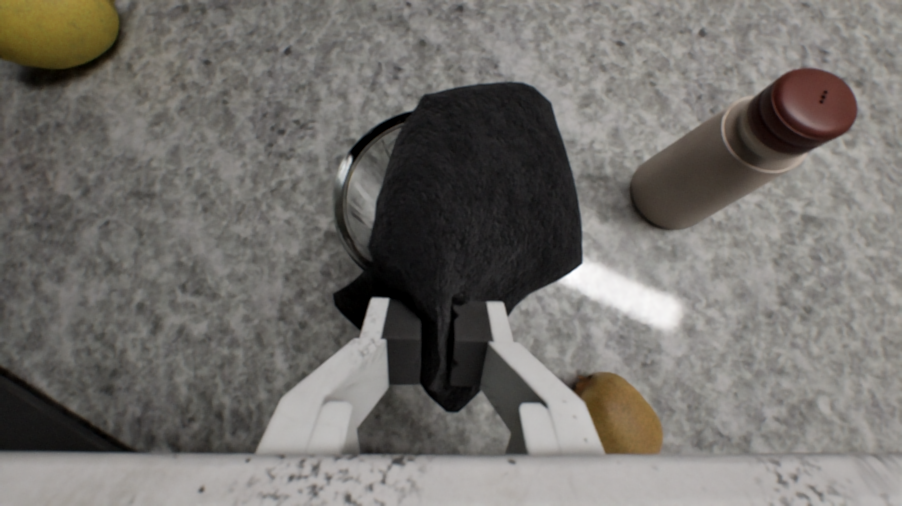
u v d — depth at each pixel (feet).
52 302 0.802
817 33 0.908
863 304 0.752
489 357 0.257
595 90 0.887
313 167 0.860
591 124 0.866
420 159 0.260
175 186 0.859
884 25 0.908
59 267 0.821
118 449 0.662
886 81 0.871
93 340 0.780
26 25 0.774
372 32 0.946
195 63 0.939
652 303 0.765
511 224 0.321
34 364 0.772
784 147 0.500
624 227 0.805
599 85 0.890
